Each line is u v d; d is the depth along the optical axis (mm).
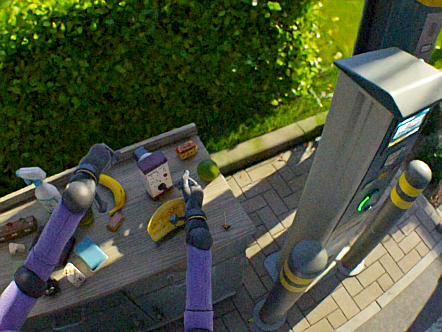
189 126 1146
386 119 625
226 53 2048
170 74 1943
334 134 816
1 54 1241
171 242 890
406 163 2185
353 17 3746
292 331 1438
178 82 1976
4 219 905
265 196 2011
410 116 585
